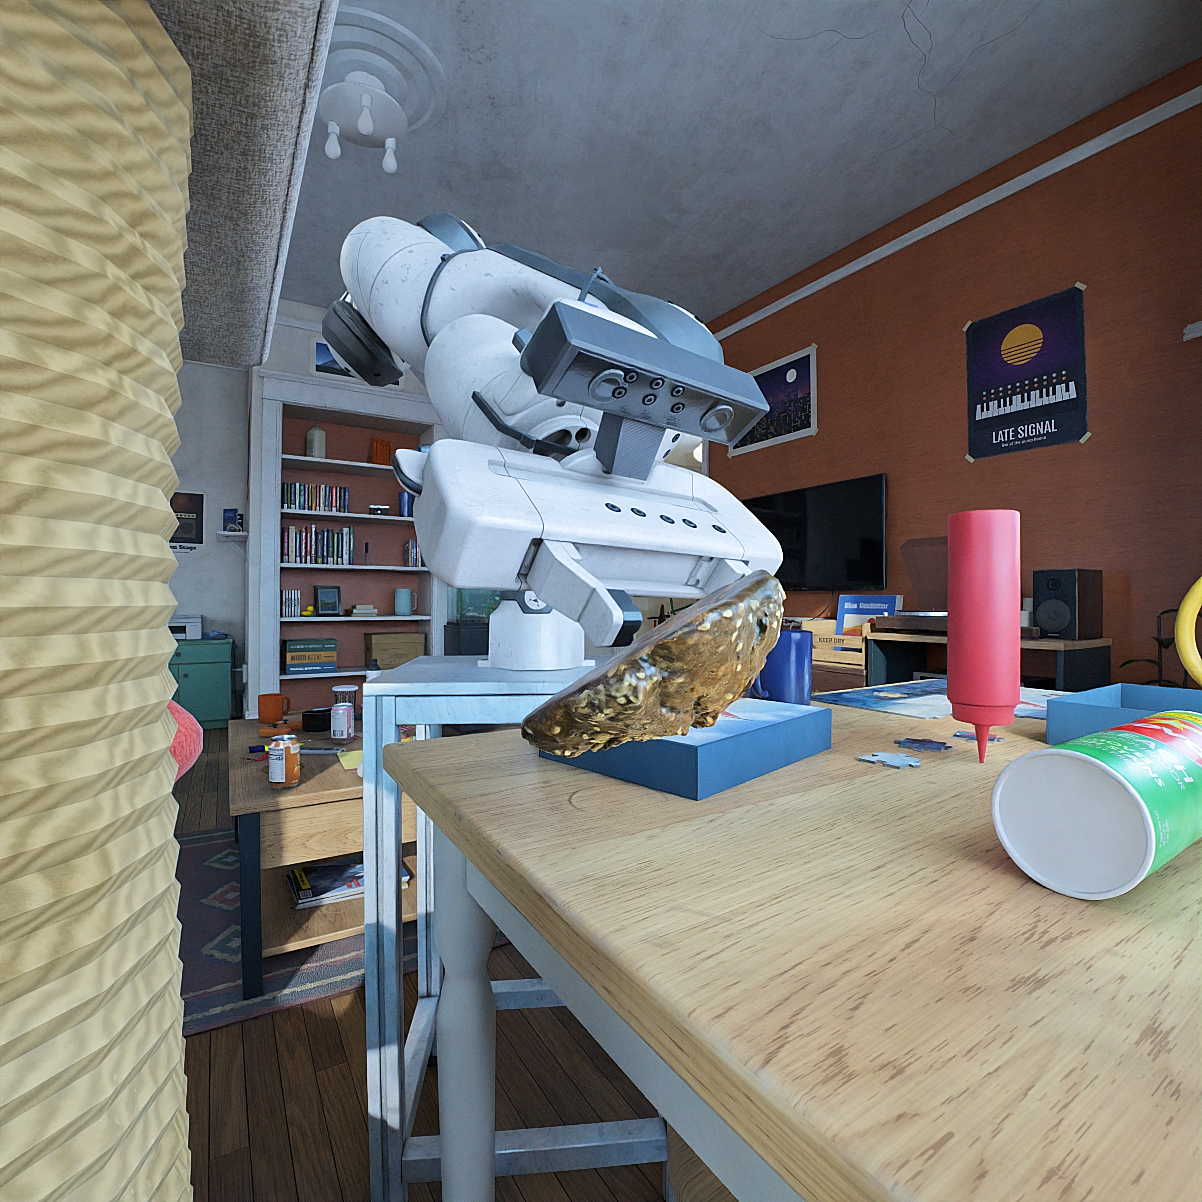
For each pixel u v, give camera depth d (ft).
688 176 8.764
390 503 14.570
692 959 0.738
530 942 1.348
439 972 3.664
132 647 0.347
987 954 0.738
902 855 1.041
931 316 9.192
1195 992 0.645
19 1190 0.273
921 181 8.751
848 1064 0.561
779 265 11.143
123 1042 0.335
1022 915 0.829
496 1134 2.668
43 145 0.287
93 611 0.313
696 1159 1.468
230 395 14.712
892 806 1.294
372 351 2.183
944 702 2.582
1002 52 6.525
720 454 13.187
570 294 1.533
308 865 5.726
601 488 1.026
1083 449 7.507
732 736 1.446
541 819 1.222
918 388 9.382
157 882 0.367
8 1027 0.273
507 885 1.036
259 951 4.254
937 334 9.116
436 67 6.822
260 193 0.526
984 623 1.563
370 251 1.804
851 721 2.221
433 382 1.333
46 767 0.294
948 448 8.986
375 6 6.085
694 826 1.186
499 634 3.119
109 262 0.326
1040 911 0.839
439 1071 1.751
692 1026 0.629
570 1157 2.610
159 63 0.360
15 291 0.278
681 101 7.382
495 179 8.835
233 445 14.751
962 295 8.786
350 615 13.414
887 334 9.826
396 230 1.827
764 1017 0.631
